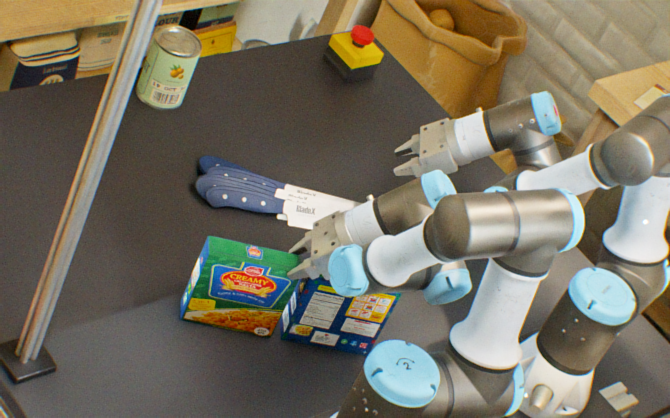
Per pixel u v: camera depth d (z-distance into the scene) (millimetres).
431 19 3717
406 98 2701
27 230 2136
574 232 1795
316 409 2084
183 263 2198
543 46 3699
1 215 2139
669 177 2075
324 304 2116
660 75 3016
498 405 1904
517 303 1830
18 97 2333
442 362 1873
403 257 1834
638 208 2107
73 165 2266
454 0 3746
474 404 1880
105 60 3029
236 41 3271
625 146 1972
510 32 3677
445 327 2299
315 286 2091
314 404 2090
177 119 2431
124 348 2041
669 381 2394
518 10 3733
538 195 1785
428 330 2281
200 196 2317
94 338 2035
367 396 1826
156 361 2045
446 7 3772
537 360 2134
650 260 2132
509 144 2201
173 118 2429
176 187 2312
